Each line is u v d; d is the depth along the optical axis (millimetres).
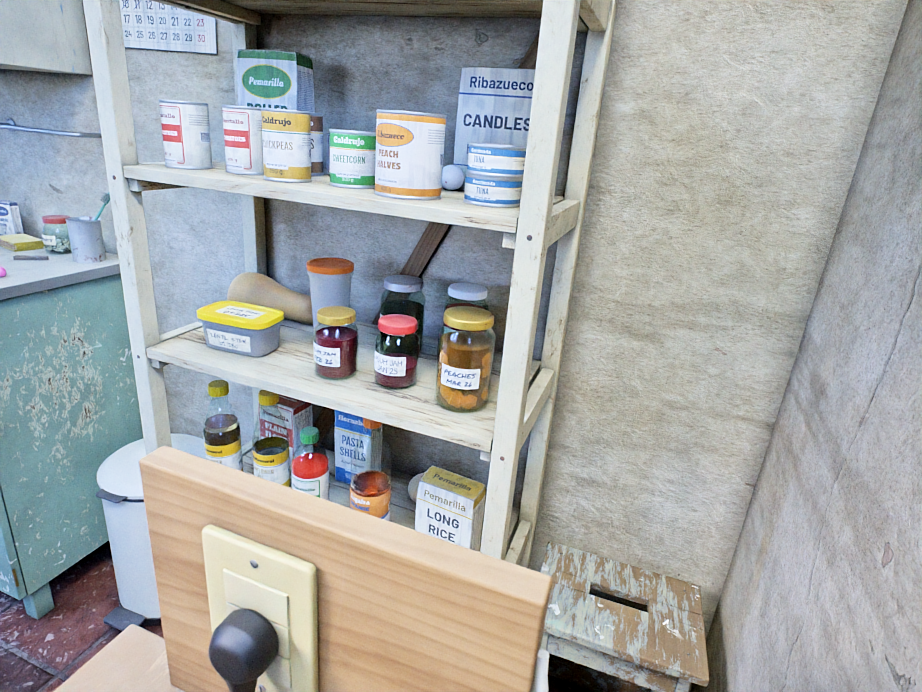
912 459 513
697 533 1116
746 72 857
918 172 624
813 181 868
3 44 1144
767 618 822
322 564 293
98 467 1463
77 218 1387
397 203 747
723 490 1070
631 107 930
